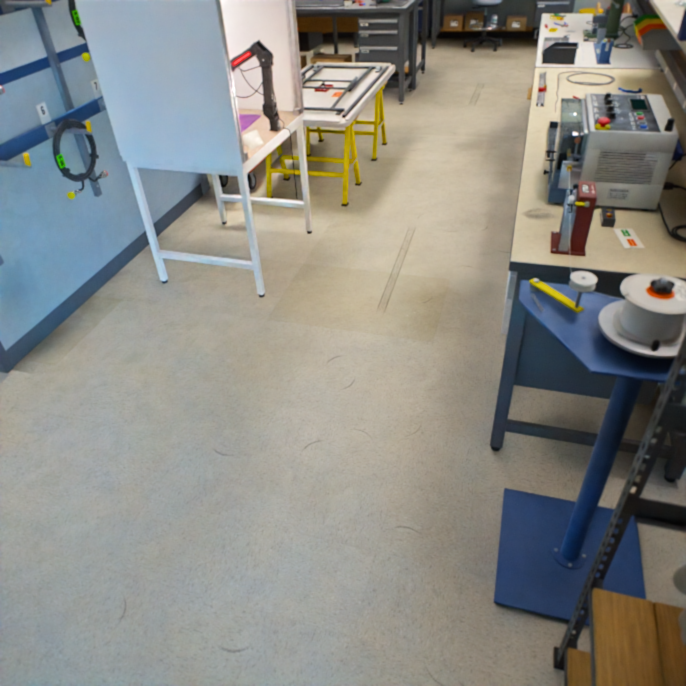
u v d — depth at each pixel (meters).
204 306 3.298
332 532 2.102
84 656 1.800
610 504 2.136
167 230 4.072
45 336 3.133
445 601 1.880
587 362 1.347
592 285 1.425
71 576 2.016
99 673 1.758
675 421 1.099
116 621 1.882
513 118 5.581
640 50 3.776
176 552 2.070
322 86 4.266
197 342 3.035
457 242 3.732
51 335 3.150
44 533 2.160
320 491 2.247
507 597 1.853
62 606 1.932
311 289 3.381
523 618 1.824
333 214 4.141
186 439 2.497
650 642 1.311
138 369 2.885
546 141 2.579
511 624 1.812
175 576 1.997
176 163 2.948
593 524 2.045
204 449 2.447
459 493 2.208
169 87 2.697
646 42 2.840
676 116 2.751
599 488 1.690
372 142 5.256
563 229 1.767
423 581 1.937
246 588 1.949
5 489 2.332
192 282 3.509
